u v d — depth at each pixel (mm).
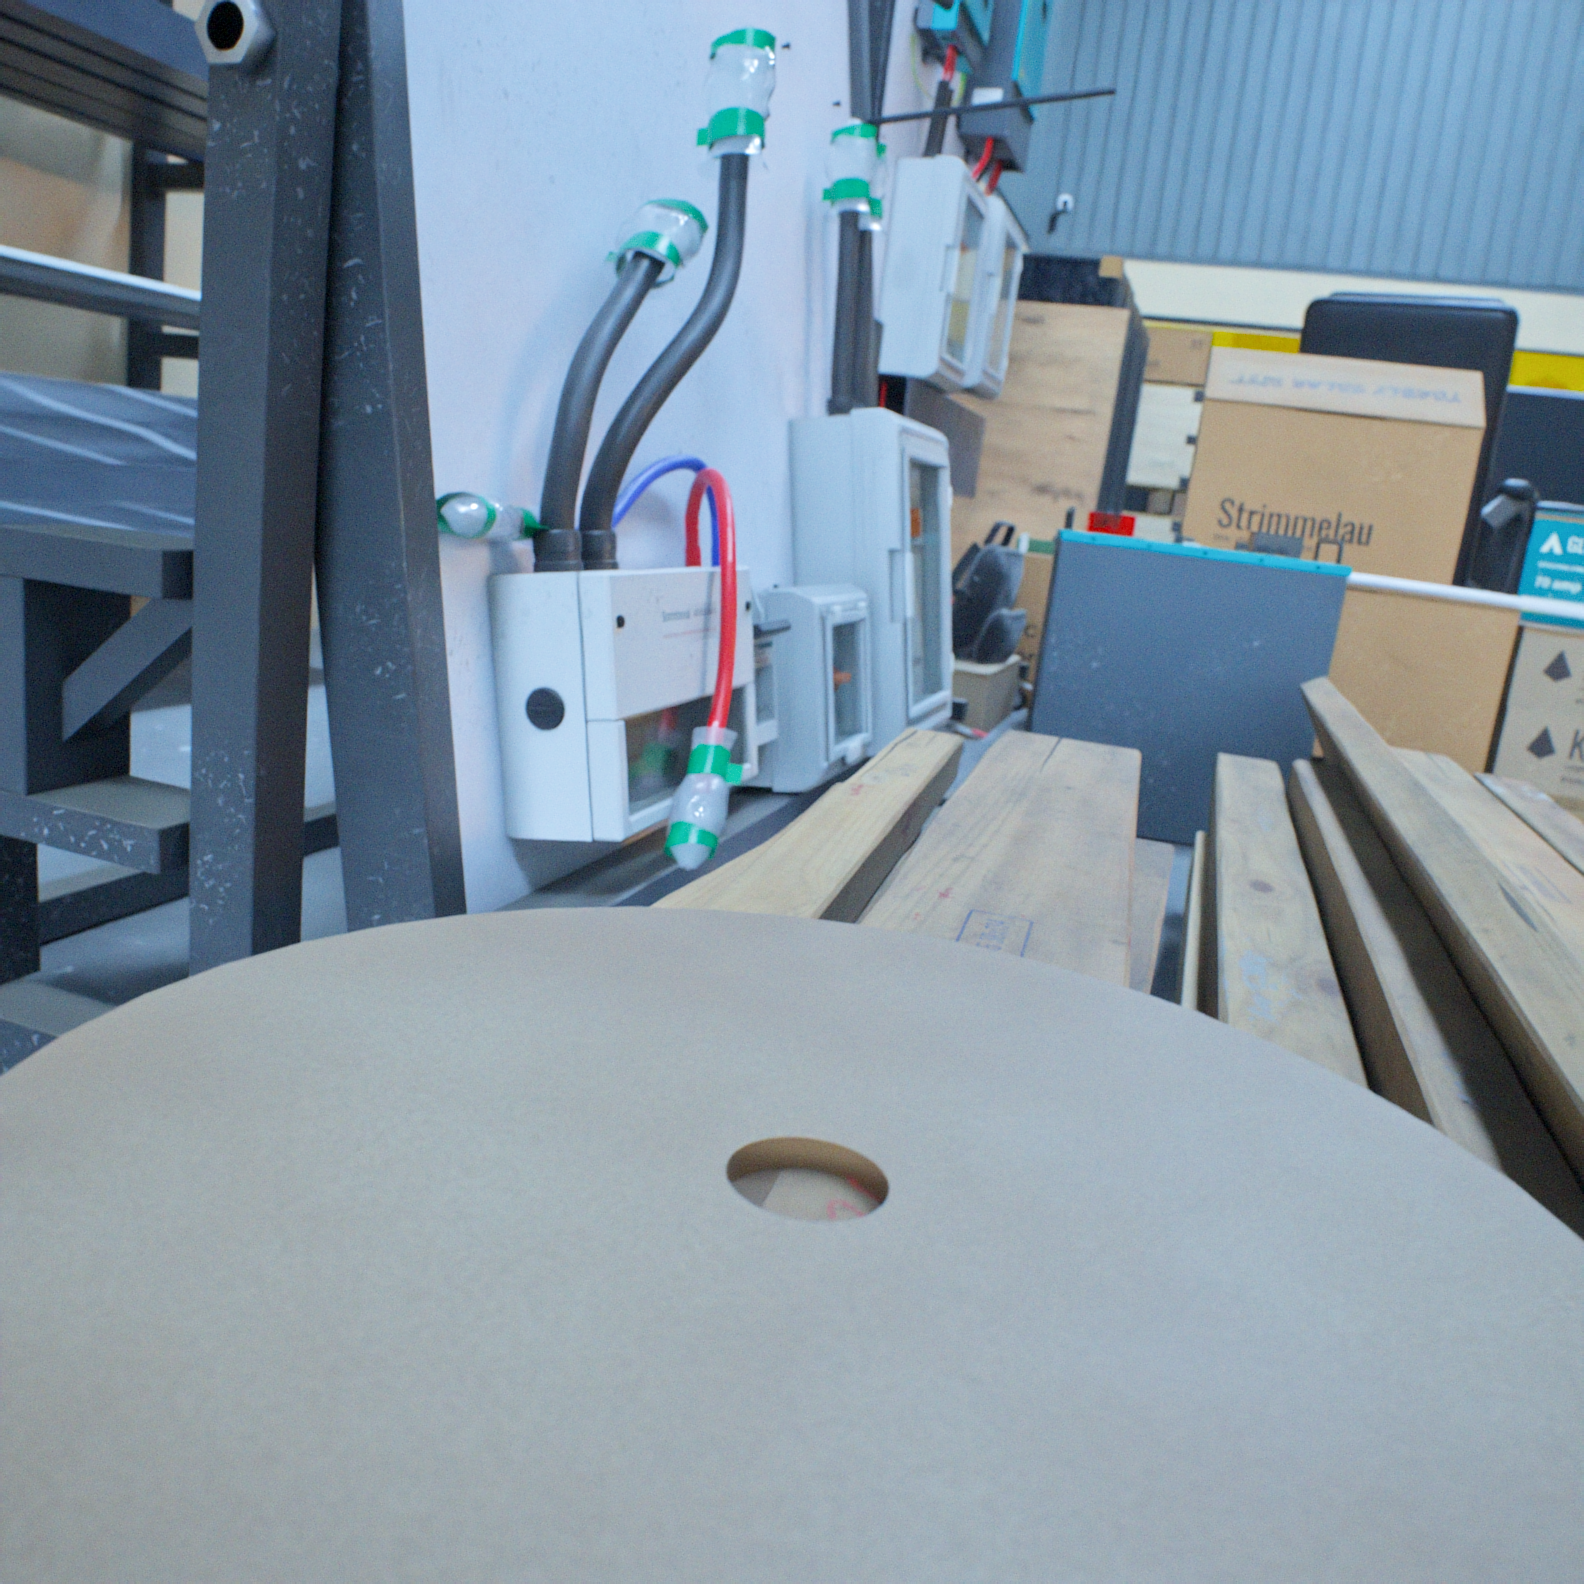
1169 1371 253
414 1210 279
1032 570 3346
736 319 1366
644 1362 239
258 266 712
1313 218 11317
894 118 1752
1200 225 11625
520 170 940
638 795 1074
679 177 1213
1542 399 6178
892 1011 422
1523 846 1184
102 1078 317
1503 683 2173
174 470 1961
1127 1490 220
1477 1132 526
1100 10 11549
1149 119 11618
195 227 2740
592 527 972
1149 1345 261
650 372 984
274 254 711
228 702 774
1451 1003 684
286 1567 184
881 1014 419
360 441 788
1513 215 10810
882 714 1565
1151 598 2002
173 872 1298
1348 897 887
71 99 2089
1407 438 2196
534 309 967
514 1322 246
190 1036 345
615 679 905
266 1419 212
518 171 938
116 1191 271
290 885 830
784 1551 198
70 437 1768
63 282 1840
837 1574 195
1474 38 10649
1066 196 11806
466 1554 191
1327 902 982
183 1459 201
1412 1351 268
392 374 774
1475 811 1336
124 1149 287
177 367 2772
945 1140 339
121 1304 236
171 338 2597
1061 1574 200
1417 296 3084
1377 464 2217
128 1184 274
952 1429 230
